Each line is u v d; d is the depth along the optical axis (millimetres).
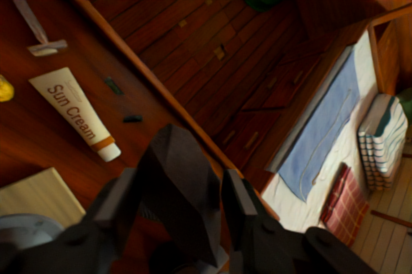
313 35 1992
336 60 1135
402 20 1487
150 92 342
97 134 274
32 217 251
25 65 247
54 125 271
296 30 1927
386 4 1474
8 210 244
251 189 92
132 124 331
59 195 272
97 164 307
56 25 260
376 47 1329
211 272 405
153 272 340
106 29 269
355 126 1332
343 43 1209
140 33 1093
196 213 79
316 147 1028
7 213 244
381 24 1511
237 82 1554
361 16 1626
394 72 1638
